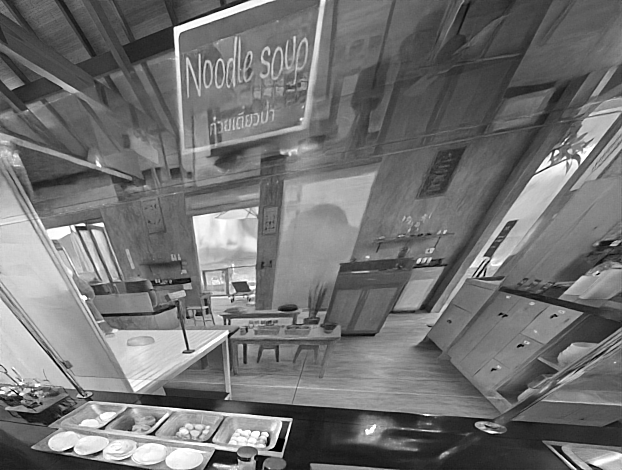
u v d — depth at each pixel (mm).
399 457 464
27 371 946
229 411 654
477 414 1890
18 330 755
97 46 2822
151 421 681
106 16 2480
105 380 857
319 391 2401
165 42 2667
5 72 3113
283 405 658
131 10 2532
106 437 591
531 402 436
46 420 692
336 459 473
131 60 2817
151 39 2673
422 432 520
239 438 577
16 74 3077
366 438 518
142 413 718
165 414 692
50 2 2506
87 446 531
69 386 962
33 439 615
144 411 708
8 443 609
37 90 3185
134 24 2632
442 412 1948
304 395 2358
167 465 480
